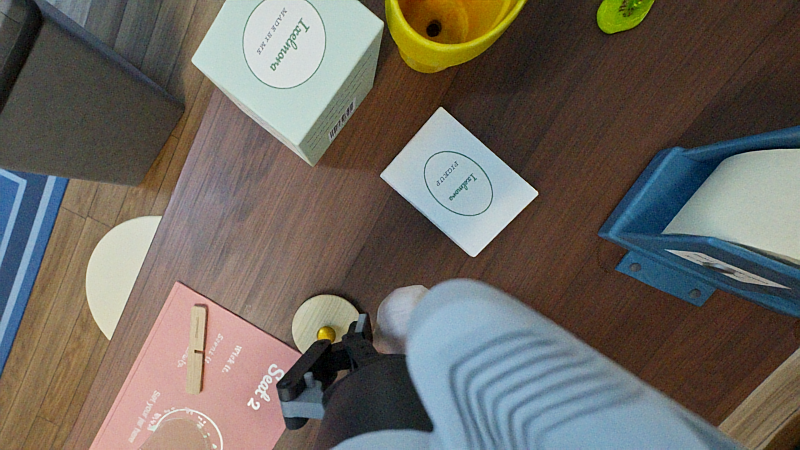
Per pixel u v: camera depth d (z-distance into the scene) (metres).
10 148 0.829
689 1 0.342
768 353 0.380
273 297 0.424
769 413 1.269
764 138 0.284
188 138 1.319
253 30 0.263
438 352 0.075
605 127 0.361
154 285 0.437
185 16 1.255
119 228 0.729
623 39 0.349
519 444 0.077
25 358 1.536
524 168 0.374
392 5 0.278
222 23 0.265
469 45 0.276
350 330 0.257
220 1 1.236
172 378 0.451
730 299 0.376
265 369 0.436
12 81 0.737
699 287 0.373
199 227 0.420
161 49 1.280
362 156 0.388
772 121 0.350
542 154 0.370
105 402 0.470
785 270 0.273
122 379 0.462
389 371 0.135
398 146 0.383
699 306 0.376
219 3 1.237
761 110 0.349
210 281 0.429
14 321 1.510
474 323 0.072
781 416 1.268
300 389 0.193
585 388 0.071
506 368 0.072
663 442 0.071
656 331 0.387
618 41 0.350
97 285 0.751
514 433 0.077
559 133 0.366
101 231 1.412
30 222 1.433
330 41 0.259
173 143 1.328
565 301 0.391
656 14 0.345
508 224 0.384
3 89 0.732
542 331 0.075
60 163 0.970
